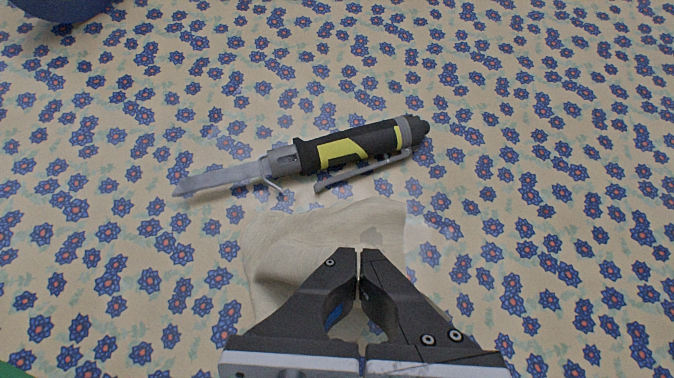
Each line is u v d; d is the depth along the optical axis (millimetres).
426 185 320
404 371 102
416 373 101
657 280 293
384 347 109
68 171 310
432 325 129
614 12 425
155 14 390
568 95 370
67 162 313
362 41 388
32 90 342
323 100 353
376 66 374
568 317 278
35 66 353
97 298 268
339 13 404
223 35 382
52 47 365
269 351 107
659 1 435
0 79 346
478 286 285
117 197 302
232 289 275
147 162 317
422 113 352
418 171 325
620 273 294
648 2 434
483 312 277
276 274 232
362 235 292
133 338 258
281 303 268
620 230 310
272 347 108
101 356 253
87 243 285
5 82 344
